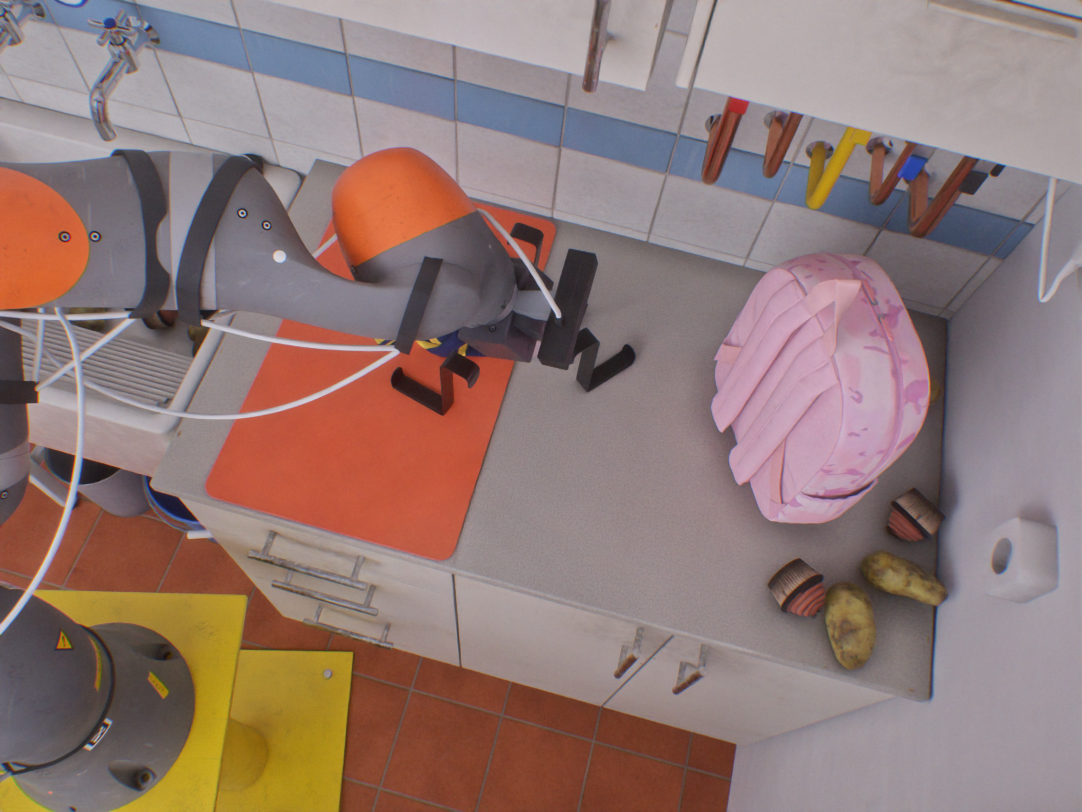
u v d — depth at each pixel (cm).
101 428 121.3
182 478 109.5
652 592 107.2
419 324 75.2
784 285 94.9
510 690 186.7
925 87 63.2
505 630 134.8
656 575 108.3
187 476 109.7
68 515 68.3
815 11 60.2
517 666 159.3
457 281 75.2
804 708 129.5
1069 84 59.9
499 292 85.8
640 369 121.8
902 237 117.5
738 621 106.3
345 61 115.5
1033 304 104.9
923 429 120.7
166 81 128.3
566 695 173.6
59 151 141.5
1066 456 89.1
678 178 118.9
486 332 92.6
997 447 104.6
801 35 62.2
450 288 74.9
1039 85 60.6
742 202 119.6
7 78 137.0
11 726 74.8
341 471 111.1
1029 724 83.1
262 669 183.7
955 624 103.3
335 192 77.0
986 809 86.4
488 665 166.2
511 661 156.4
